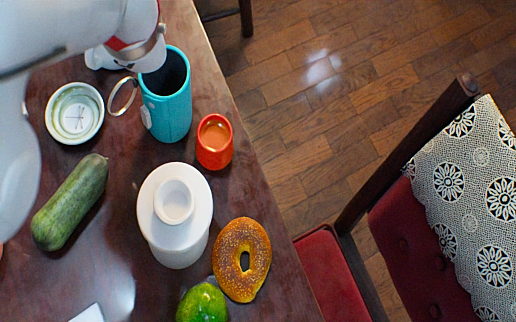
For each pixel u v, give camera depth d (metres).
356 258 1.050
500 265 0.662
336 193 1.484
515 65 1.771
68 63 0.798
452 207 0.717
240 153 0.777
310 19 1.728
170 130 0.729
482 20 1.834
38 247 0.681
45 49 0.294
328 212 1.456
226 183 0.754
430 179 0.734
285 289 0.704
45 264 0.674
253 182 0.761
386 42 1.733
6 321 0.640
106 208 0.715
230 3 1.708
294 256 0.724
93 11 0.348
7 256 0.671
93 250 0.689
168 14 0.861
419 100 1.656
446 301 0.764
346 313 0.935
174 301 0.677
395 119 1.614
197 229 0.621
